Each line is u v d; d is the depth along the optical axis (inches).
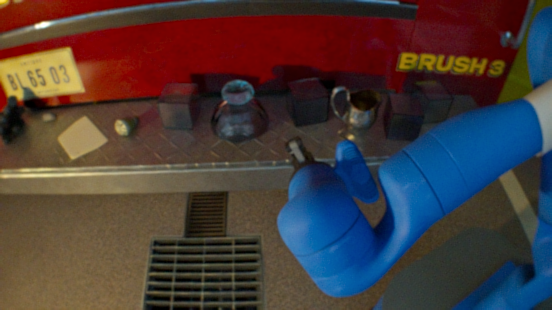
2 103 32.78
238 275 44.20
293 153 22.36
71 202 50.18
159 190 31.06
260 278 43.63
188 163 29.27
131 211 49.79
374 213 50.88
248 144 30.98
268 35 31.32
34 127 32.22
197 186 30.99
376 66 34.51
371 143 31.45
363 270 10.89
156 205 50.79
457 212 50.94
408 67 34.72
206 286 43.26
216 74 33.94
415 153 10.82
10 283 39.13
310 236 10.70
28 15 26.09
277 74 34.54
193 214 50.16
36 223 46.83
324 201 10.86
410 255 45.98
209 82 34.55
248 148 30.64
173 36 30.42
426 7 29.74
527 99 9.54
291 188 17.36
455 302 29.42
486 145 9.90
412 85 36.47
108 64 31.62
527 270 22.48
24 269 41.10
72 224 47.38
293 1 29.02
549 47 10.38
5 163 28.48
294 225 10.90
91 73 32.06
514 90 53.10
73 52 29.99
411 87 36.66
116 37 29.64
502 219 49.82
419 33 31.82
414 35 31.98
